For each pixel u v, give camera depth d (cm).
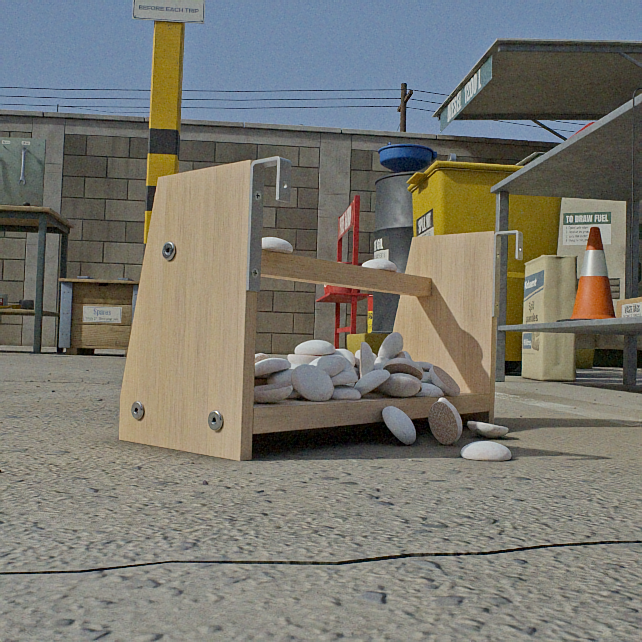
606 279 221.6
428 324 100.3
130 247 710.7
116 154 711.4
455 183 295.8
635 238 243.0
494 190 239.2
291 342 723.8
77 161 707.6
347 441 76.4
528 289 274.5
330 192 731.4
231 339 62.6
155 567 31.6
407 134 738.8
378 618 26.5
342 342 728.8
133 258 710.8
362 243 733.5
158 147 313.7
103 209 709.0
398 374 81.5
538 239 299.7
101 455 61.7
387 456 66.7
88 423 84.5
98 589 28.5
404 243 410.1
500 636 25.1
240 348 61.9
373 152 736.9
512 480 56.0
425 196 316.0
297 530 38.9
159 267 69.1
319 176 731.0
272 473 56.0
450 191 295.6
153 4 314.7
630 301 198.5
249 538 37.0
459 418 74.1
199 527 38.8
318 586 29.9
